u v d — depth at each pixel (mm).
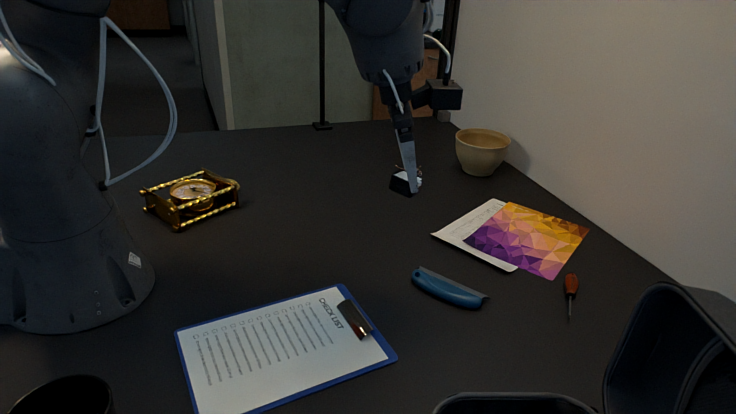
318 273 1017
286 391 749
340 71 2961
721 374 466
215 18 2580
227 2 2565
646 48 1057
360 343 844
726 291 962
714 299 507
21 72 674
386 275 1024
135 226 1136
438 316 922
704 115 957
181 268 1008
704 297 506
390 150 1618
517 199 1358
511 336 886
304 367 791
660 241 1086
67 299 820
